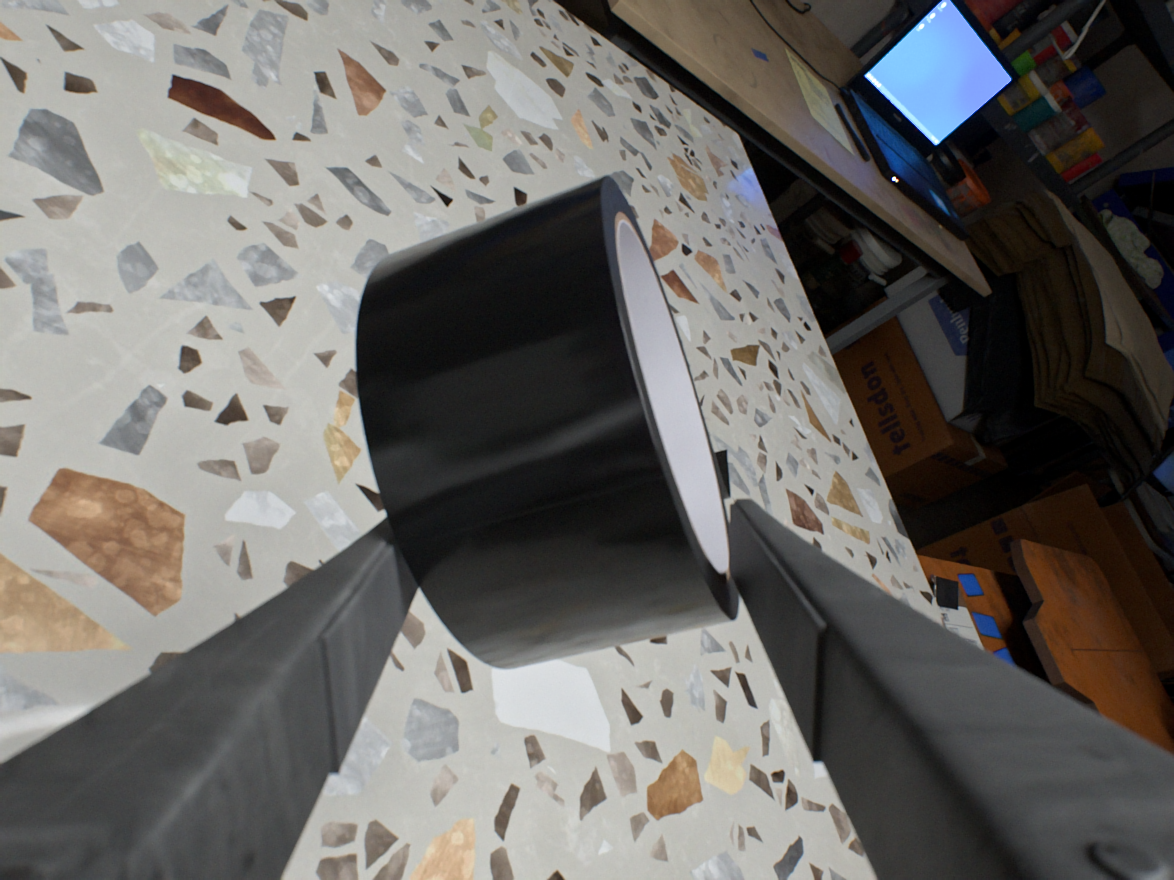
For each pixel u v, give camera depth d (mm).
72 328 363
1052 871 58
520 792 404
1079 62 2446
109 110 434
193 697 85
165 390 378
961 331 2499
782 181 2901
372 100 601
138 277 397
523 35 838
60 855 62
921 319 2601
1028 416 2395
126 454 352
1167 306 2987
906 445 2536
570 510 131
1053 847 60
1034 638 1136
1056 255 2279
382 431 136
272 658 94
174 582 340
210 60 505
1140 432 2278
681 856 456
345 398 449
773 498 728
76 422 344
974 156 2758
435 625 417
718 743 522
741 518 151
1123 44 2532
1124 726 1176
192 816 69
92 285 379
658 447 127
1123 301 2334
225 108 493
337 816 339
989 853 63
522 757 415
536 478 131
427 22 714
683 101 1084
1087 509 2318
